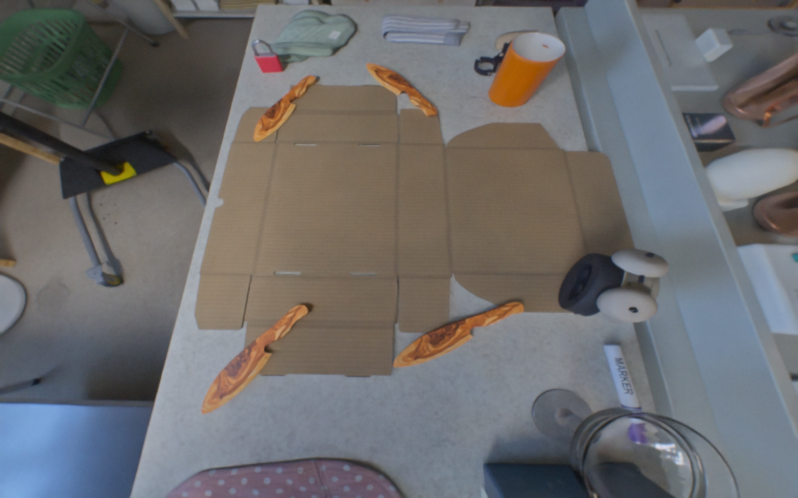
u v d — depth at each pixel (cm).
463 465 30.1
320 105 46.0
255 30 52.2
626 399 31.0
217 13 140.6
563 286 35.0
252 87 47.7
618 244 38.1
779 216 36.9
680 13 53.8
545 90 47.5
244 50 151.2
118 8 159.0
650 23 51.4
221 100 139.8
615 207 39.9
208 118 136.1
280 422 31.5
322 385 32.7
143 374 98.9
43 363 100.0
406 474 29.9
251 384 32.7
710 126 40.9
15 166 127.1
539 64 37.2
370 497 29.1
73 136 132.5
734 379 29.8
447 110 46.1
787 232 37.4
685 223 35.0
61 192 122.7
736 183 32.4
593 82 48.1
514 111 46.0
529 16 53.5
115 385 97.7
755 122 45.3
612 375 33.0
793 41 51.4
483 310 35.5
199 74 145.5
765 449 27.3
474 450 30.6
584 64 49.5
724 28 52.5
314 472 29.7
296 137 43.9
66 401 78.6
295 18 52.5
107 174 114.7
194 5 139.4
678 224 35.8
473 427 31.3
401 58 49.9
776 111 42.2
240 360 32.7
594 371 33.2
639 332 36.2
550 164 42.3
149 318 105.2
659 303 35.8
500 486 26.3
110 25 157.6
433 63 49.5
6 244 114.8
